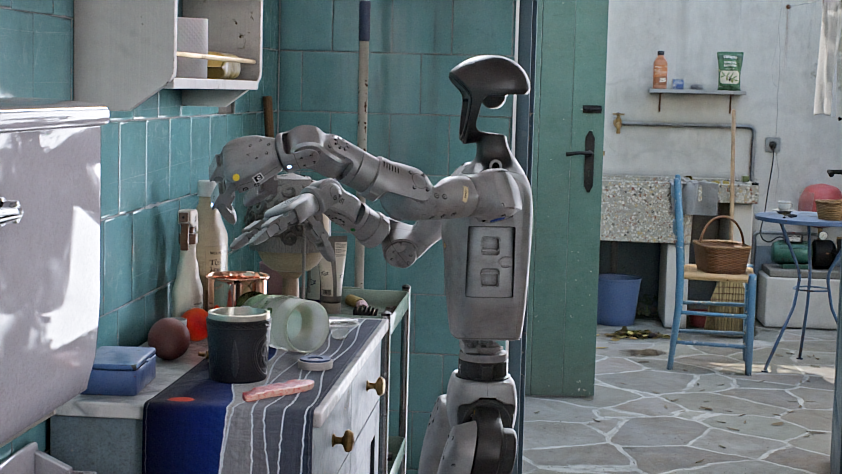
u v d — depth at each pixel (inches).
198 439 76.12
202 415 76.06
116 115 88.53
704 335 295.06
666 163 318.99
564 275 229.51
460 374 96.60
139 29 79.64
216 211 101.17
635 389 239.23
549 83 226.31
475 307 93.20
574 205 228.55
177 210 103.96
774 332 301.27
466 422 94.94
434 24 138.80
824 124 315.02
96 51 79.98
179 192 104.27
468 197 87.11
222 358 81.96
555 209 228.35
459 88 96.43
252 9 102.86
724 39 315.33
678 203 254.19
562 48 225.95
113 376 78.38
